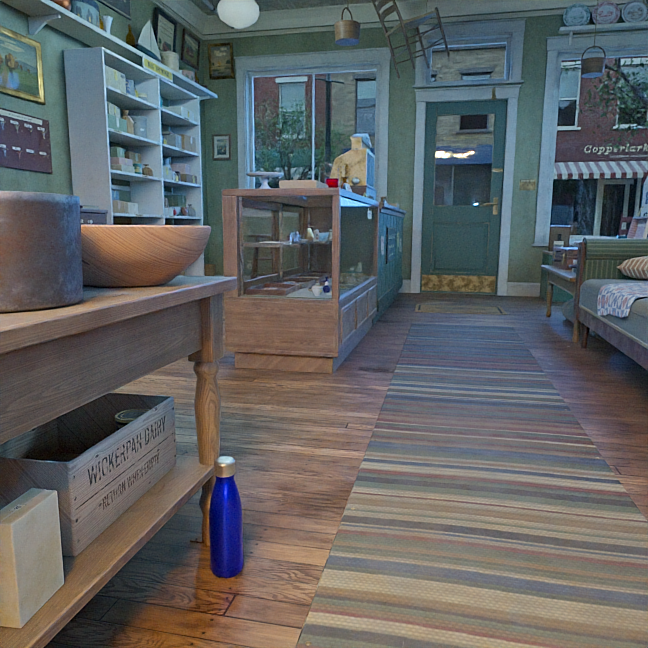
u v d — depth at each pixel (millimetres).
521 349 3490
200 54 6614
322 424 2150
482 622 1065
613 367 3066
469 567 1238
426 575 1209
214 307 1226
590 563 1255
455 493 1584
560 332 4101
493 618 1076
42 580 803
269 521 1437
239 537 1197
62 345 787
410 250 6528
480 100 6114
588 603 1121
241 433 2051
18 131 3902
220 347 1268
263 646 1008
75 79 4328
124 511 1073
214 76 6679
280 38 6465
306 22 6349
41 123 4113
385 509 1492
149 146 5161
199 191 5998
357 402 2424
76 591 839
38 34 4073
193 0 6043
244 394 2532
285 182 2861
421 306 5365
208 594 1150
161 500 1120
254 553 1295
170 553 1294
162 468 1222
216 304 1236
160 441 1208
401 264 6189
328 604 1114
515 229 6241
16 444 1198
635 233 3917
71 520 915
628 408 2363
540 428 2106
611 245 3381
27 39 3943
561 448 1914
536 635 1032
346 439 1999
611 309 2755
